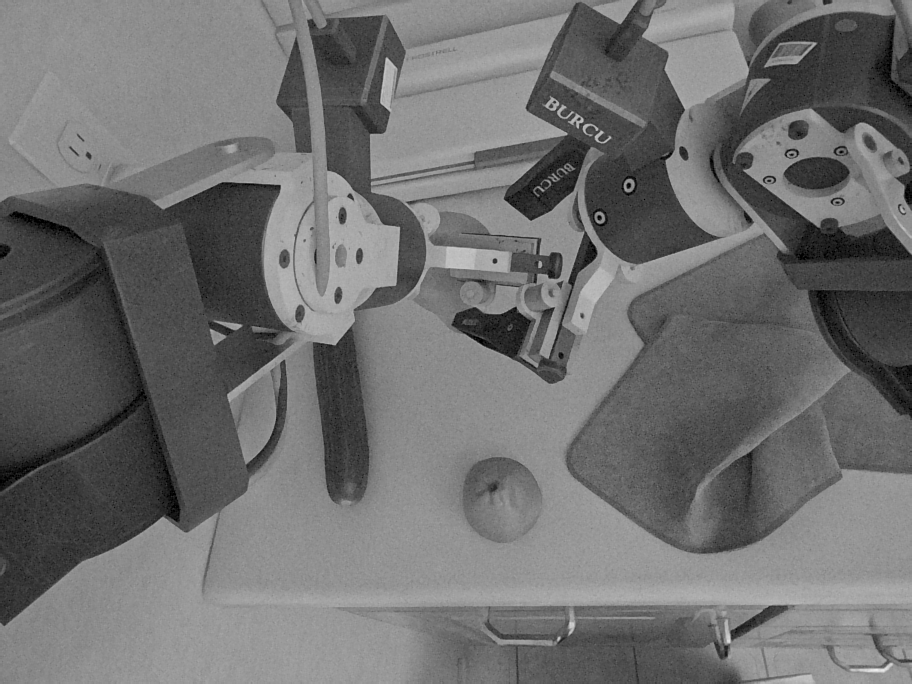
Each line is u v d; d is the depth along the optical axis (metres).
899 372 0.246
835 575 0.383
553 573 0.426
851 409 0.429
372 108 0.240
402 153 0.593
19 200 0.158
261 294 0.189
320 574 0.469
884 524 0.390
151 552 0.442
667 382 0.471
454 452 0.492
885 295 0.224
